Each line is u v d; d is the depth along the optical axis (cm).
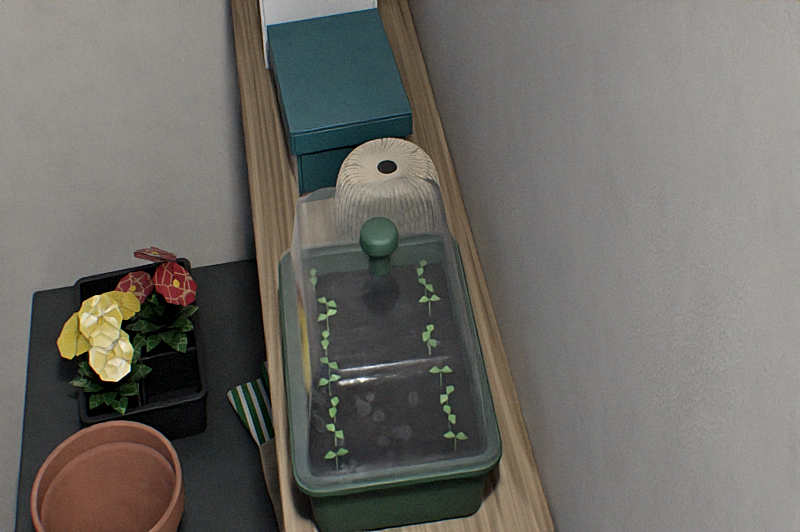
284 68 95.2
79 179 148.8
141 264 157.5
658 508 53.7
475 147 88.0
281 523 127.4
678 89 45.9
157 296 138.7
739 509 44.1
